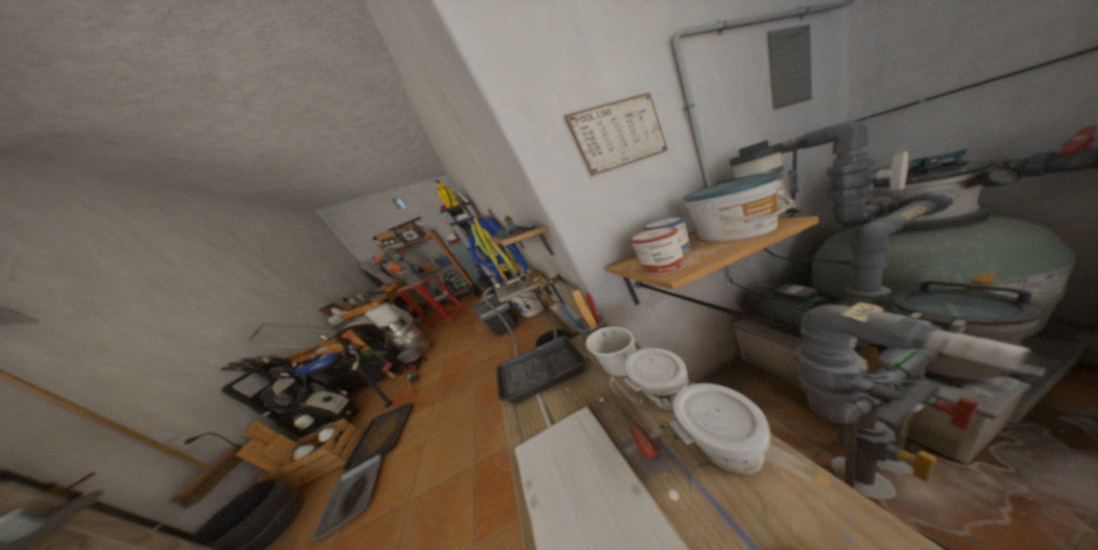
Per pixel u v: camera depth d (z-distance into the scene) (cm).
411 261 438.1
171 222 183.5
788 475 32.6
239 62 118.0
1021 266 63.0
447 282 440.3
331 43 123.5
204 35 102.4
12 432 91.3
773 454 35.3
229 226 226.4
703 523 30.8
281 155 204.5
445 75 75.6
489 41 56.0
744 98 82.6
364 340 220.2
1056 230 77.8
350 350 191.8
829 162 105.2
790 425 88.0
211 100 134.2
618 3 62.5
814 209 110.5
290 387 170.4
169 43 101.2
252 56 117.2
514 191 87.9
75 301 123.0
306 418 154.4
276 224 282.7
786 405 94.9
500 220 171.9
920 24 76.8
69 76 101.1
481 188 157.7
